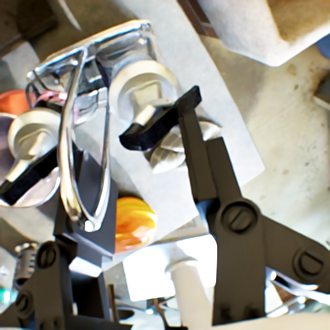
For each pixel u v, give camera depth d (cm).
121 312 232.2
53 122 10.5
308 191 185.8
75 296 7.9
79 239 7.8
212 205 6.4
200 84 28.4
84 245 8.0
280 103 127.1
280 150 148.9
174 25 23.5
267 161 151.8
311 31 34.2
